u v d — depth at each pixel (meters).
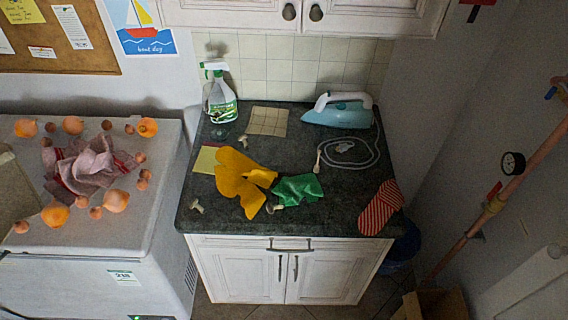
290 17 0.791
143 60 1.329
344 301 1.686
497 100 1.258
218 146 1.283
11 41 1.253
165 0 0.800
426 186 1.860
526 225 1.087
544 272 0.783
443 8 0.808
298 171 1.233
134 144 1.364
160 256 1.247
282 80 1.388
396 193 1.182
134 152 1.338
